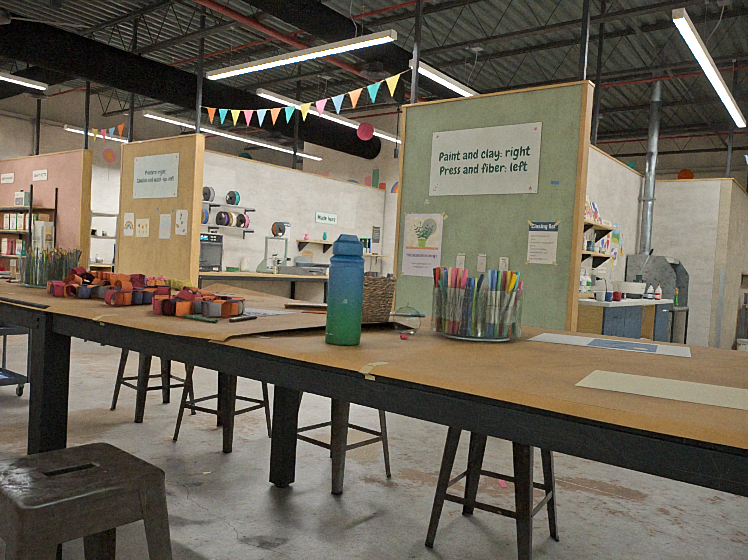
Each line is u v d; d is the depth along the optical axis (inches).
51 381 79.51
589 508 114.57
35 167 355.84
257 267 324.20
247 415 167.53
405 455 140.22
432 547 94.48
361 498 112.93
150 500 52.46
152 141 283.86
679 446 34.06
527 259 171.68
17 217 344.80
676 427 33.58
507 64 330.52
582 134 162.35
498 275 66.67
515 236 173.98
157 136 486.79
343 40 208.62
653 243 316.57
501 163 176.52
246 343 55.50
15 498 46.22
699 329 303.33
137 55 280.85
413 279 195.01
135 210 292.02
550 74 345.01
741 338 342.75
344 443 115.46
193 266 266.58
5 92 328.67
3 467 52.30
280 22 293.40
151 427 150.71
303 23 208.26
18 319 83.00
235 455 133.19
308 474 123.99
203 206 303.40
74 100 433.19
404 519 104.66
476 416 41.72
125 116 464.29
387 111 421.02
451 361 51.27
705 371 54.15
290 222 351.55
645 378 48.07
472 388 41.22
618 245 279.08
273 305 101.63
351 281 56.94
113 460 55.80
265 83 324.81
